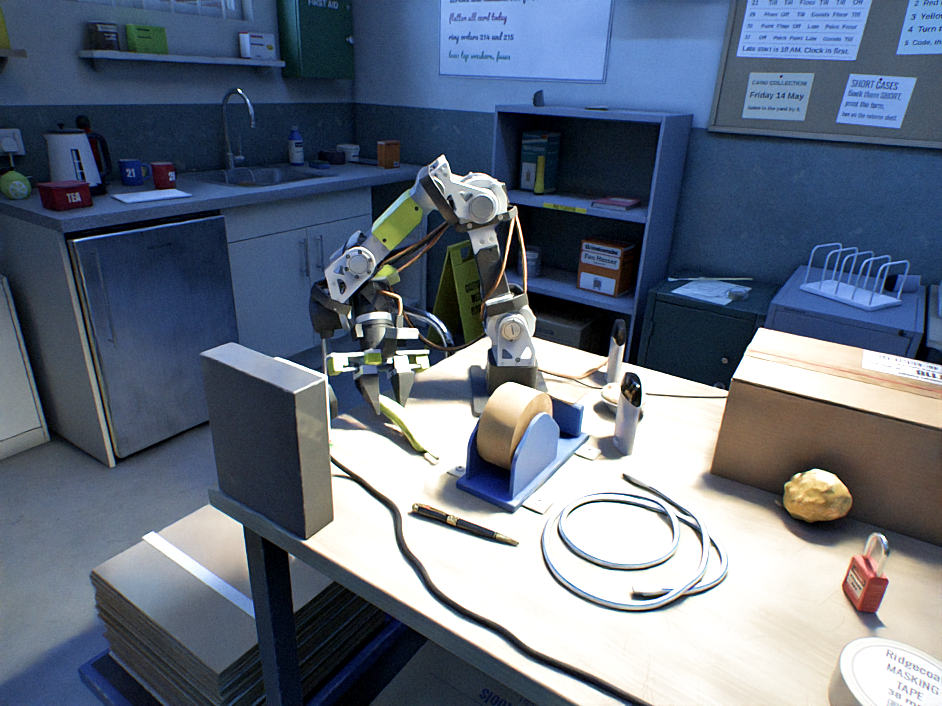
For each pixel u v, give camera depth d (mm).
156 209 2142
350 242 931
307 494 697
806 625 631
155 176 2405
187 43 2684
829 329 1971
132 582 1249
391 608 654
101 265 2039
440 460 877
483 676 1271
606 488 819
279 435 678
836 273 2400
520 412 766
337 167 3183
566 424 925
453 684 1251
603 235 2935
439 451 898
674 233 2746
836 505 735
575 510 786
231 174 2882
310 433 675
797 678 573
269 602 872
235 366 690
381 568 681
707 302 2341
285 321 2801
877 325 1893
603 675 569
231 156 2892
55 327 2175
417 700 1216
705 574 691
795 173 2413
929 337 1773
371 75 3398
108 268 2060
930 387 803
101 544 1927
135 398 2258
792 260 2515
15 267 2208
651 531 755
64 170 2195
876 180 2276
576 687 556
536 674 567
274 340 2777
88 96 2423
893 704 509
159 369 2307
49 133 2153
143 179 2514
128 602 1212
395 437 928
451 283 3227
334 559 691
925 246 2255
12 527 1982
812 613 646
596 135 2805
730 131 2478
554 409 929
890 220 2290
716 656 592
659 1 2492
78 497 2131
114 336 2091
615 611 638
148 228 2138
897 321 1917
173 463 2334
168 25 2600
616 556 712
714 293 2441
